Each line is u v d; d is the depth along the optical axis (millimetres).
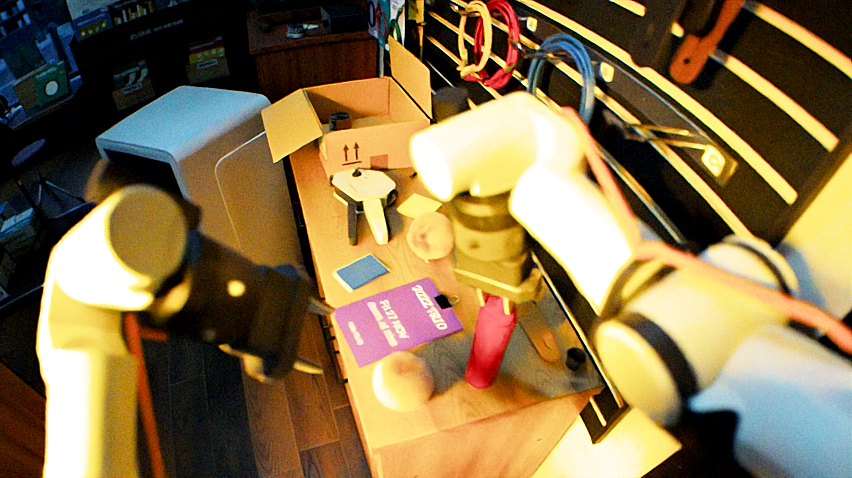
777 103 271
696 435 237
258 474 1457
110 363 235
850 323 305
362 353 731
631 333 231
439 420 703
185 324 297
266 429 1519
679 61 295
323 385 1605
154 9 1661
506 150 313
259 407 1547
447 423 703
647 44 367
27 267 1622
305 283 398
